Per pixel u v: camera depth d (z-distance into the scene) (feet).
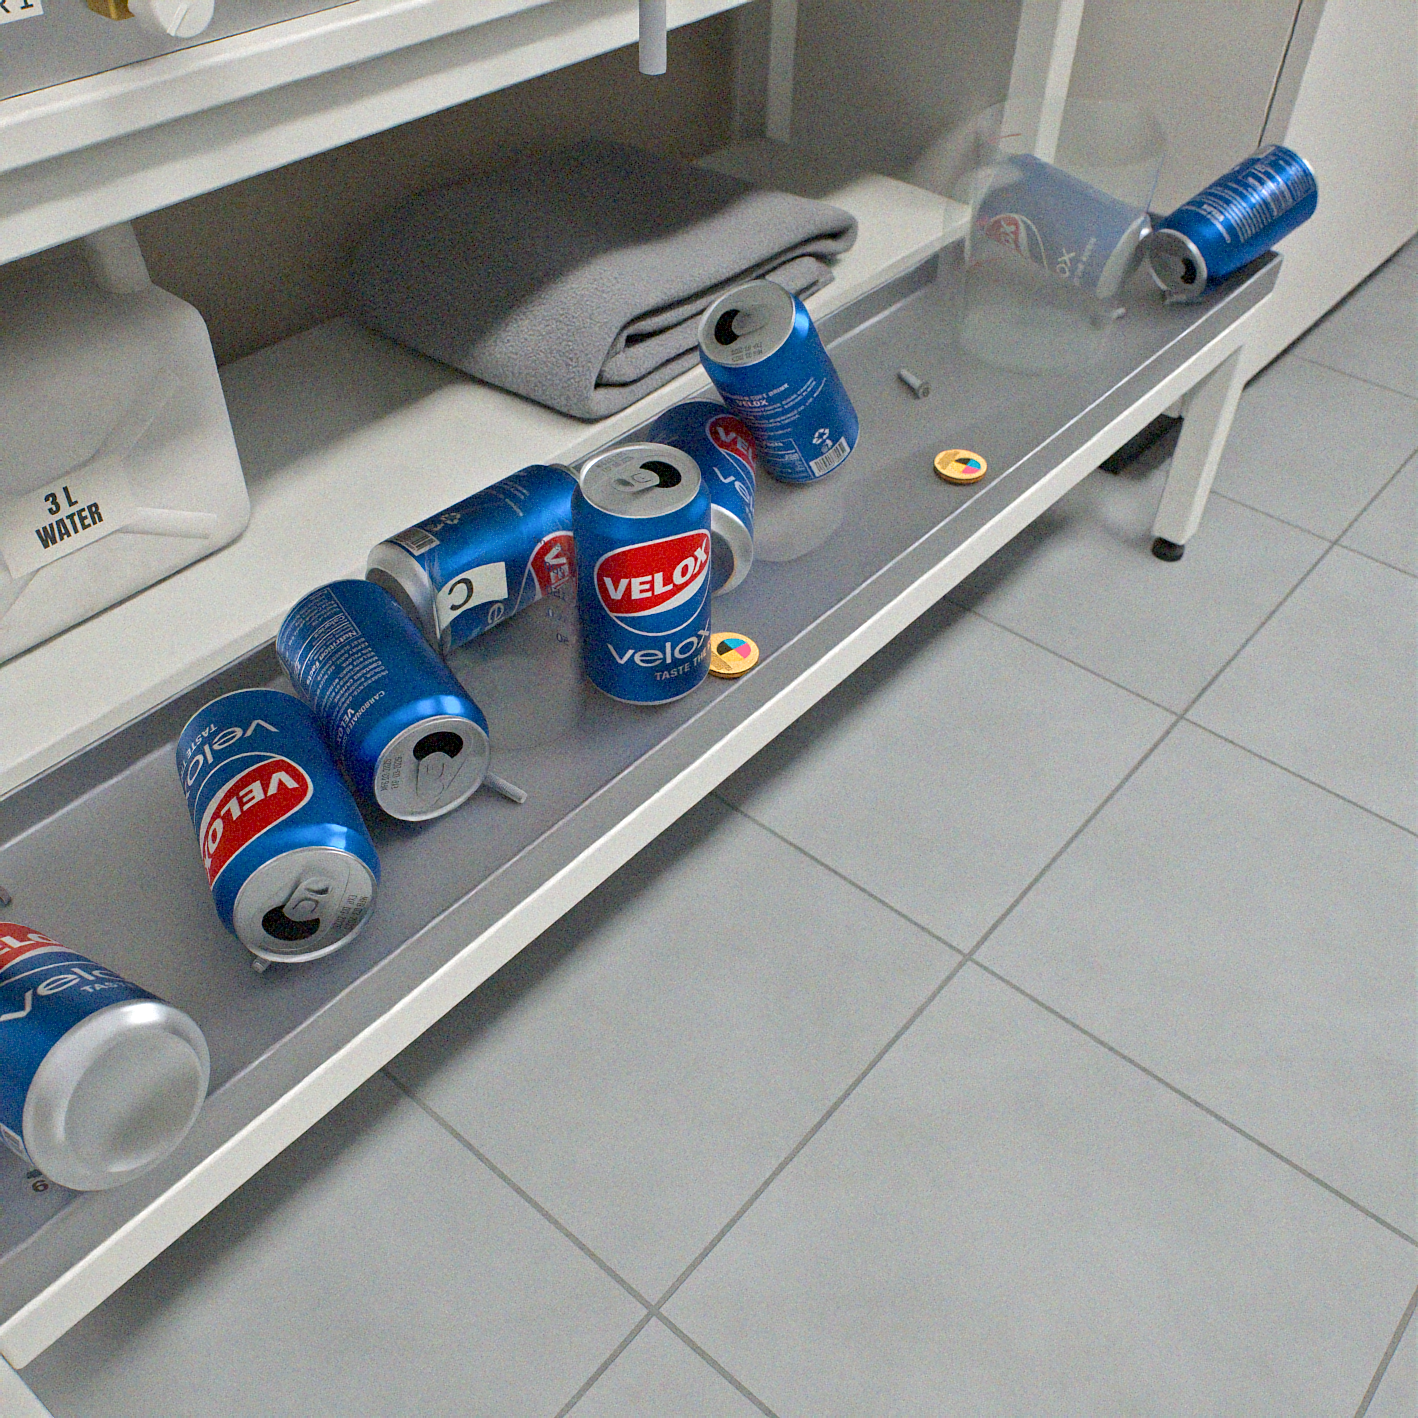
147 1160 1.498
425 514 2.649
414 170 3.398
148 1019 1.484
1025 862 3.104
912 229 3.627
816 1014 2.797
